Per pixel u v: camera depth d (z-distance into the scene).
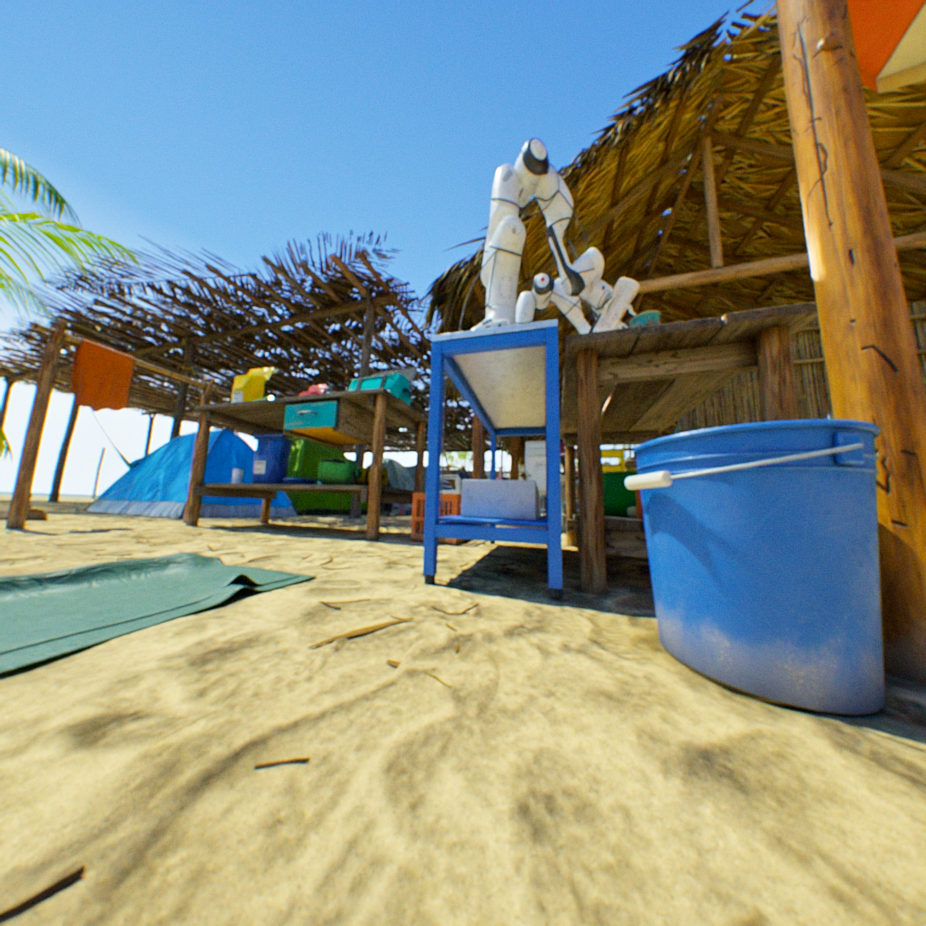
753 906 0.165
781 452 0.352
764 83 3.241
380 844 0.187
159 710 0.306
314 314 4.350
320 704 0.315
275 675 0.366
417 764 0.246
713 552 0.390
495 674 0.381
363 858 0.180
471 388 1.252
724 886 0.174
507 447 10.871
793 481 0.348
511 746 0.269
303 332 5.019
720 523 0.385
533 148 1.062
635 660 0.437
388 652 0.437
